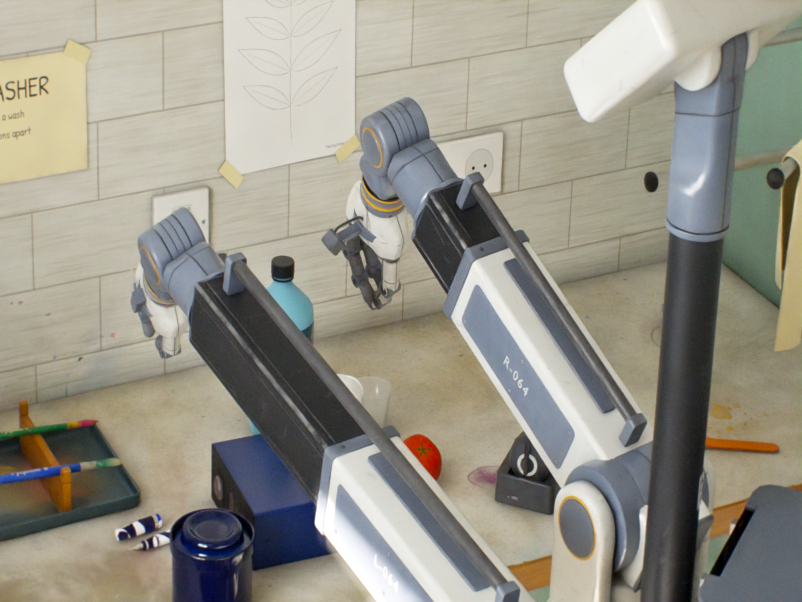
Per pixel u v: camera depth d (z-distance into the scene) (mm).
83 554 3018
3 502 3104
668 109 3708
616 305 3668
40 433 3160
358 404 2383
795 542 2273
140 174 3294
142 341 3388
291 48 3339
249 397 2503
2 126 3164
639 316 3640
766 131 3657
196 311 2570
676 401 2221
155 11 3219
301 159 3410
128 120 3256
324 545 3033
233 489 3042
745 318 3650
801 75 3554
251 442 3120
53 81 3178
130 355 3387
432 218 2637
